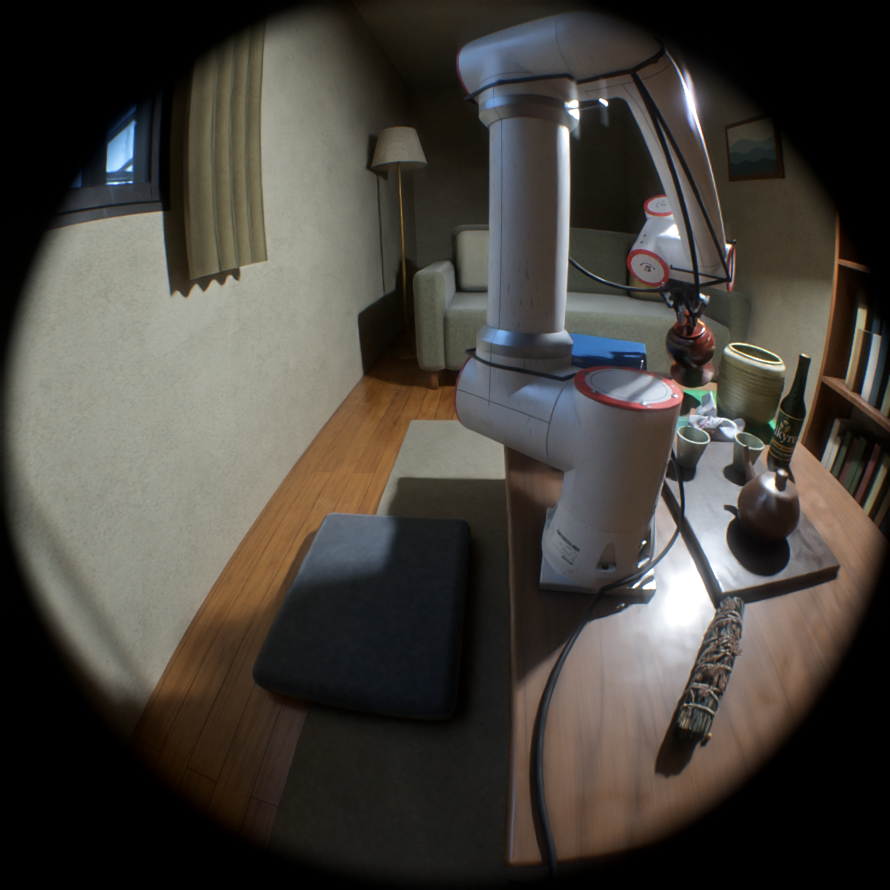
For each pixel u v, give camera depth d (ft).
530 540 1.696
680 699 0.930
